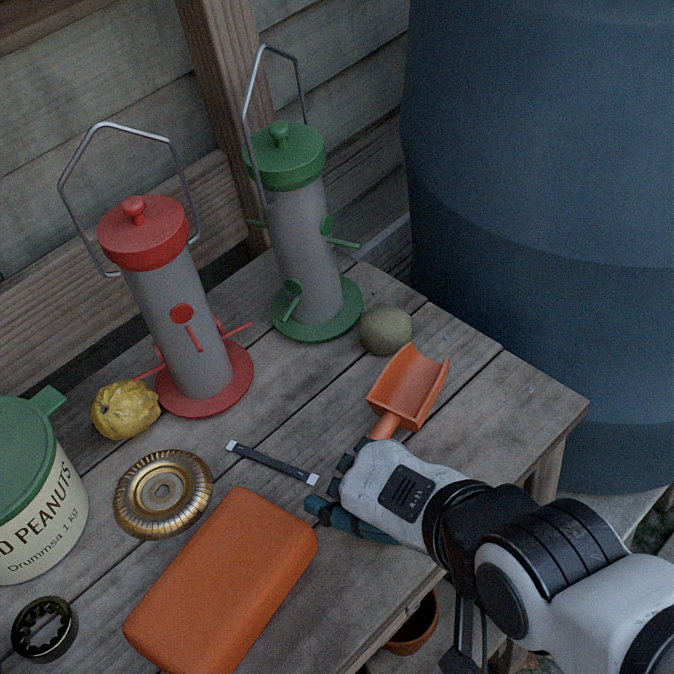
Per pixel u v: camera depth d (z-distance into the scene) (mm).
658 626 357
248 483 780
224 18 800
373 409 822
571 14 650
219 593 651
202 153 996
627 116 681
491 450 769
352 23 1078
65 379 1023
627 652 359
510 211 807
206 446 817
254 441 814
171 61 899
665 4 615
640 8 623
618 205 739
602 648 360
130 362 914
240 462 798
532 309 890
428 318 900
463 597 487
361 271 968
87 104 850
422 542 531
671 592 370
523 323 916
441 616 1259
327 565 709
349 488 581
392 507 549
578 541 419
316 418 823
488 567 429
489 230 839
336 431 809
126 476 793
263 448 806
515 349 960
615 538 423
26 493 661
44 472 675
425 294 1098
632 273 786
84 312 903
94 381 901
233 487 779
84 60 827
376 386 781
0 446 702
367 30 1103
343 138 1177
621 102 675
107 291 912
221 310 954
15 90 791
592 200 747
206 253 997
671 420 969
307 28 1028
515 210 802
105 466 817
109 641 687
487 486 516
